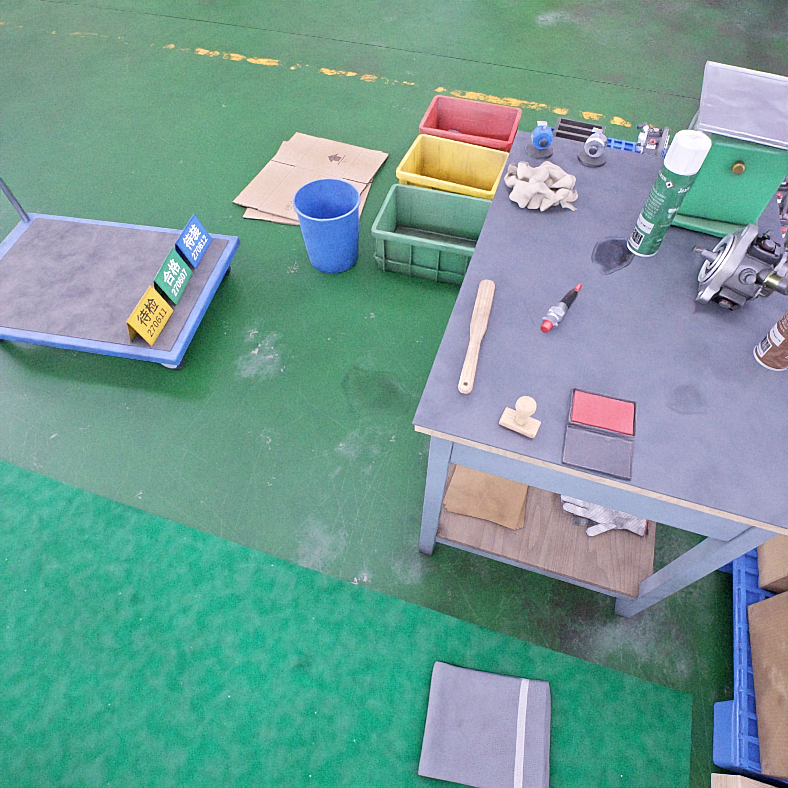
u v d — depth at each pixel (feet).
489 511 4.547
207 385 5.966
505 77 9.891
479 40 10.748
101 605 4.638
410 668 4.384
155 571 4.809
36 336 5.693
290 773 3.973
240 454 5.489
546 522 4.520
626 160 4.287
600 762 4.019
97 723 4.137
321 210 6.907
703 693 4.290
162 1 11.840
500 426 2.895
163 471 5.376
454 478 4.717
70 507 5.139
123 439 5.577
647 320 3.327
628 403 2.927
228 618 4.592
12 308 5.910
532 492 4.671
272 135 8.758
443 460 3.290
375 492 5.266
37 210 7.677
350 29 11.000
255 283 6.853
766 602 4.016
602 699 4.257
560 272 3.558
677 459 2.788
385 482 5.326
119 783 3.921
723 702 4.106
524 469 3.091
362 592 4.723
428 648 4.468
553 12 11.564
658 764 4.009
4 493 5.214
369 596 4.704
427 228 7.360
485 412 2.944
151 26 11.106
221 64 10.138
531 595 4.726
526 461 2.877
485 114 8.225
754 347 3.212
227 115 9.105
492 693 4.222
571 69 10.097
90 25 11.163
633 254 3.663
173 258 5.935
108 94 9.521
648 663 4.417
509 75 9.936
